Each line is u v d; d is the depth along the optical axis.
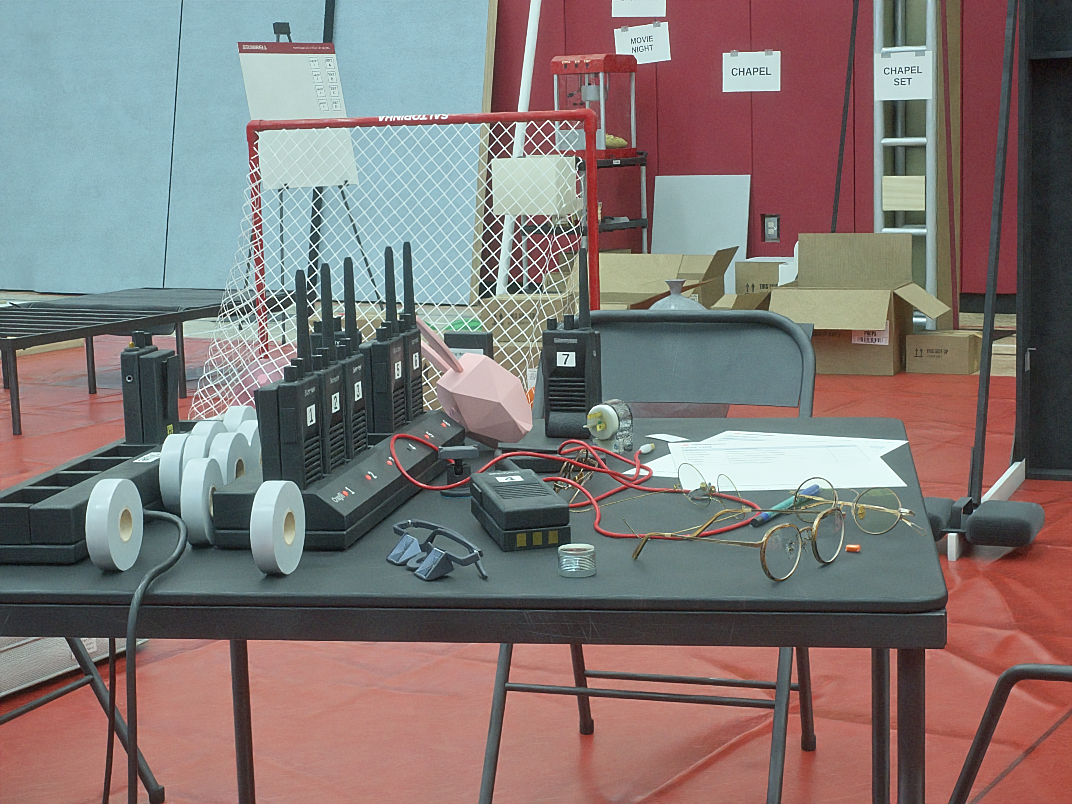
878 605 1.393
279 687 3.613
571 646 3.210
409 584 1.476
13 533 1.576
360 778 3.093
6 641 3.543
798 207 10.377
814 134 10.265
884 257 8.020
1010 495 5.194
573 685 3.569
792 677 3.579
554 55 11.095
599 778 3.059
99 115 12.715
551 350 2.129
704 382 3.032
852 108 10.124
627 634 1.427
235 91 12.058
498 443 1.962
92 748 3.286
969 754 2.166
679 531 1.616
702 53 10.566
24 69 13.270
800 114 10.294
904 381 7.487
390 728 3.346
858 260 8.064
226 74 12.105
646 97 10.799
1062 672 2.117
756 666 3.657
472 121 6.634
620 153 10.482
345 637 1.462
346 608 1.459
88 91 12.781
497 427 2.040
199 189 12.195
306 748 3.251
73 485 1.723
